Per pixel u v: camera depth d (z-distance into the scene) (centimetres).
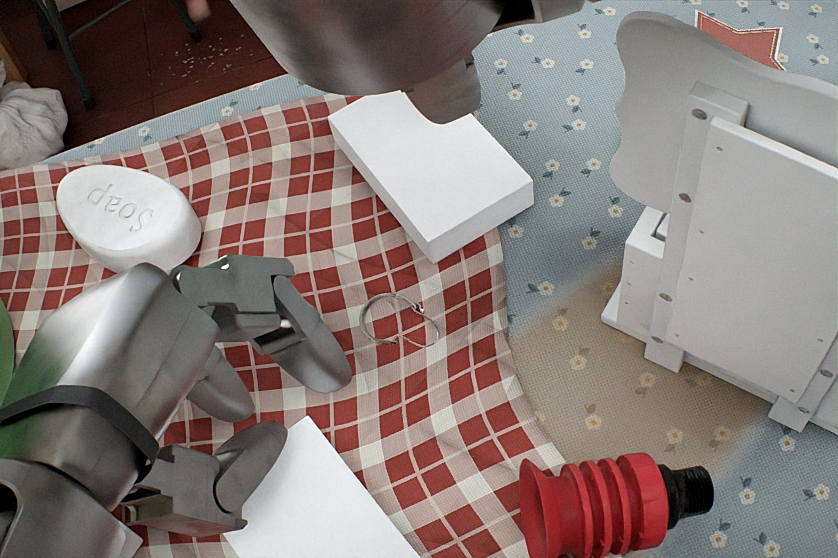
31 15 196.0
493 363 42.5
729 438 39.4
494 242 45.7
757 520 37.3
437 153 46.1
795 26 51.4
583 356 42.3
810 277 29.2
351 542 36.8
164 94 174.8
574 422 40.7
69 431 26.4
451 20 17.0
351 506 37.6
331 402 42.5
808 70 49.5
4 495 28.0
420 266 45.6
